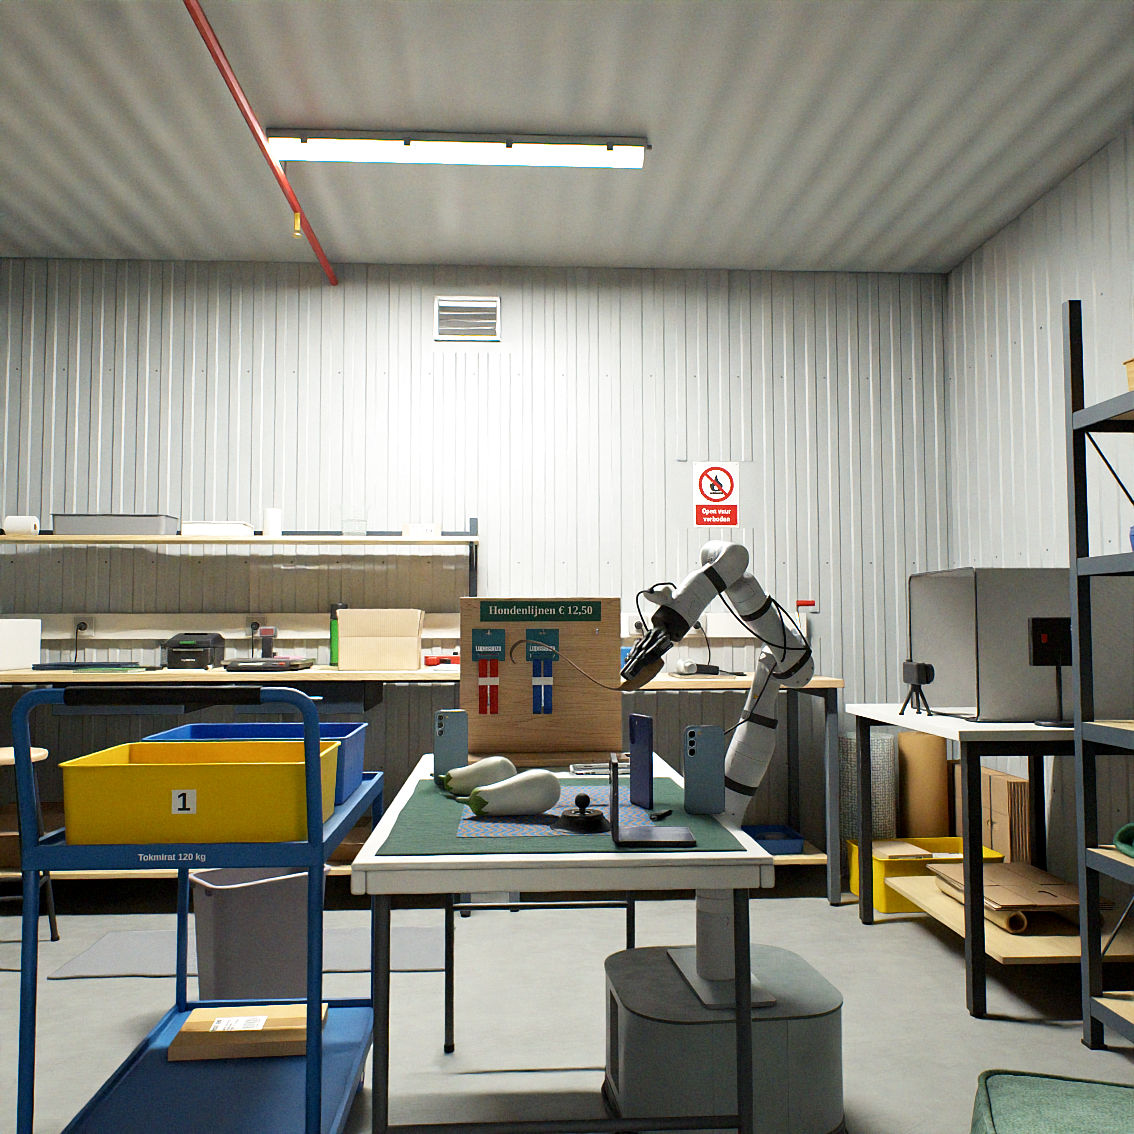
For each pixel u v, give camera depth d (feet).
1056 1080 4.632
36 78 9.914
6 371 14.592
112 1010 9.280
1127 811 10.909
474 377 14.977
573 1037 8.650
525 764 7.751
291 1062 6.864
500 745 8.165
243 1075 6.667
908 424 15.298
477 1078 7.870
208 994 8.977
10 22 8.994
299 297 14.885
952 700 11.525
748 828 14.115
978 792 9.166
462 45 9.366
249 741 6.791
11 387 14.602
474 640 8.051
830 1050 6.661
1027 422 13.054
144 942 11.214
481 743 8.152
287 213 13.171
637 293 15.162
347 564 14.705
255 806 5.564
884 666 15.054
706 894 7.195
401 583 14.752
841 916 12.221
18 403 14.595
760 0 8.701
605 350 15.107
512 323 15.056
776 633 7.020
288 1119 6.071
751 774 7.224
